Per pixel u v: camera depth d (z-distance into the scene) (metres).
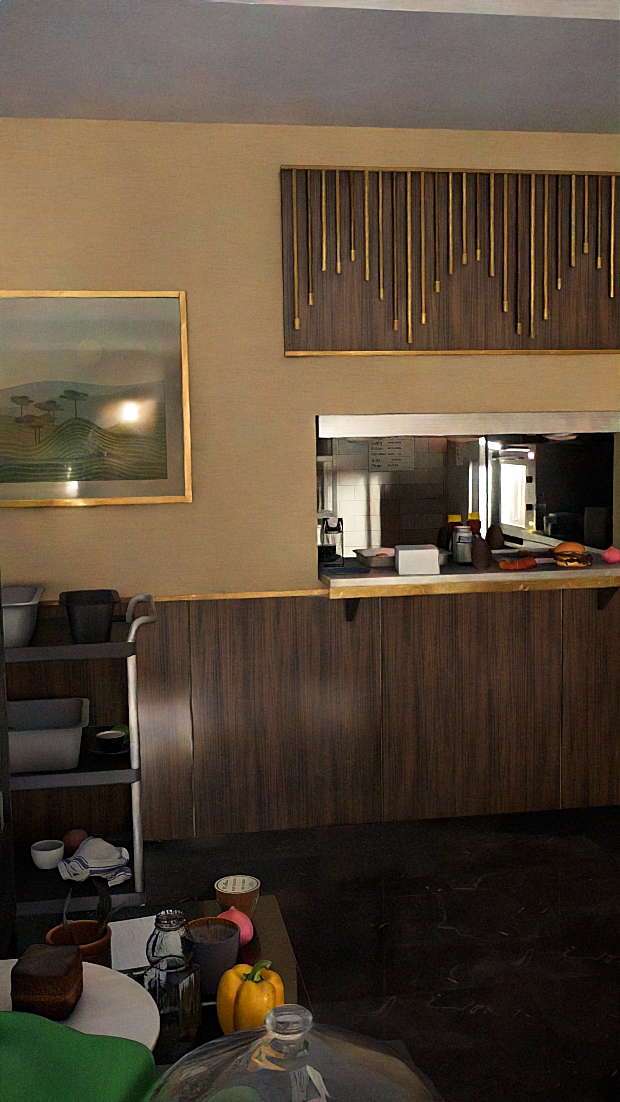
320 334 3.659
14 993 0.818
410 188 3.644
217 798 3.768
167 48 2.862
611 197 3.760
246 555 3.713
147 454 3.613
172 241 3.569
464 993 2.890
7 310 3.497
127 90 3.203
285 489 3.712
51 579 3.617
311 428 3.705
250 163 3.584
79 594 3.377
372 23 2.712
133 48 2.857
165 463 3.625
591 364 3.841
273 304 3.642
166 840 3.752
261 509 3.705
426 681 3.847
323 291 3.647
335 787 3.833
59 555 3.613
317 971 3.022
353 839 3.861
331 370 3.696
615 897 3.466
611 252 3.778
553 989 2.903
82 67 2.997
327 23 2.707
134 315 3.562
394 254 3.657
